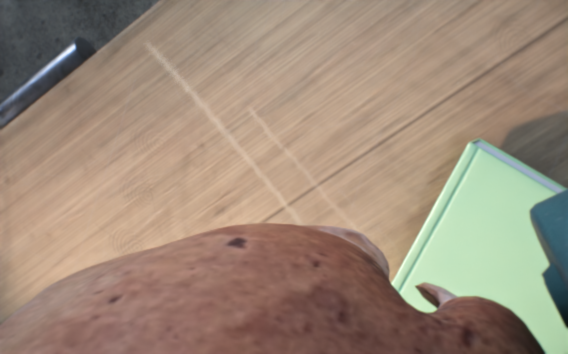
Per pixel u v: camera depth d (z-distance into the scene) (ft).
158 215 1.306
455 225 1.134
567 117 1.115
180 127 1.279
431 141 1.170
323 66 1.203
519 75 1.126
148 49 1.280
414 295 1.161
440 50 1.153
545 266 1.106
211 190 1.275
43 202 1.364
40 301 0.195
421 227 1.188
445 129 1.163
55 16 4.172
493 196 1.115
